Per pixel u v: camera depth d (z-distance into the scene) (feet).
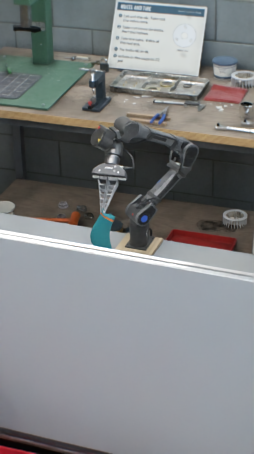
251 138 13.843
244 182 17.058
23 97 15.151
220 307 8.264
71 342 8.973
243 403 8.622
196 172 17.262
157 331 8.592
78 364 9.060
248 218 16.594
